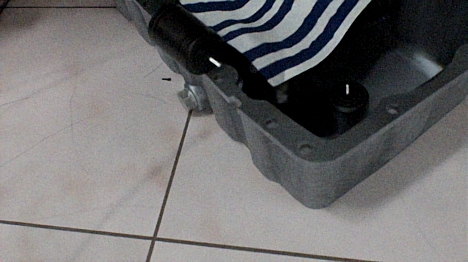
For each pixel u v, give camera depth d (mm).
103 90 516
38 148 479
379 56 458
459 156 407
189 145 454
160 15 339
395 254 364
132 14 507
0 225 430
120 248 399
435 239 366
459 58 320
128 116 488
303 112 434
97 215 422
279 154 359
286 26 382
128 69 530
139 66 531
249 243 386
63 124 494
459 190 388
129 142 467
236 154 440
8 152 482
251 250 382
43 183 452
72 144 476
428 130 427
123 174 445
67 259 400
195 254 387
